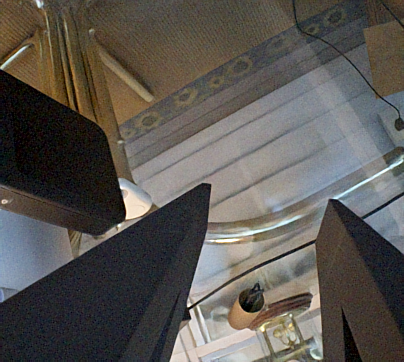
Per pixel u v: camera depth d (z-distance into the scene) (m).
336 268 0.062
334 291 0.061
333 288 0.062
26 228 0.225
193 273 0.069
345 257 0.058
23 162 0.157
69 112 0.207
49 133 0.182
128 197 0.288
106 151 0.220
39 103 0.187
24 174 0.154
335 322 0.059
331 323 0.061
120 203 0.205
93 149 0.210
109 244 0.050
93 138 0.215
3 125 0.156
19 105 0.172
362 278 0.051
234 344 1.249
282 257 0.571
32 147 0.167
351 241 0.057
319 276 0.069
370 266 0.050
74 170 0.185
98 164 0.206
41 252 0.223
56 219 0.176
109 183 0.206
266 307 0.848
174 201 0.063
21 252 0.215
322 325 0.065
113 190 0.206
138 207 0.303
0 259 0.209
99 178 0.201
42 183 0.161
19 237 0.220
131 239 0.052
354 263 0.055
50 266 0.222
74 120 0.208
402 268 0.050
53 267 0.224
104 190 0.199
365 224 0.061
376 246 0.055
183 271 0.058
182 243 0.053
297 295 0.874
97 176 0.200
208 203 0.071
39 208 0.165
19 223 0.224
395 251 0.054
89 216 0.183
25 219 0.228
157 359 0.053
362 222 0.061
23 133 0.166
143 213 0.313
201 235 0.070
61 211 0.172
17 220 0.225
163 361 0.056
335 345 0.057
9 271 0.206
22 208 0.160
